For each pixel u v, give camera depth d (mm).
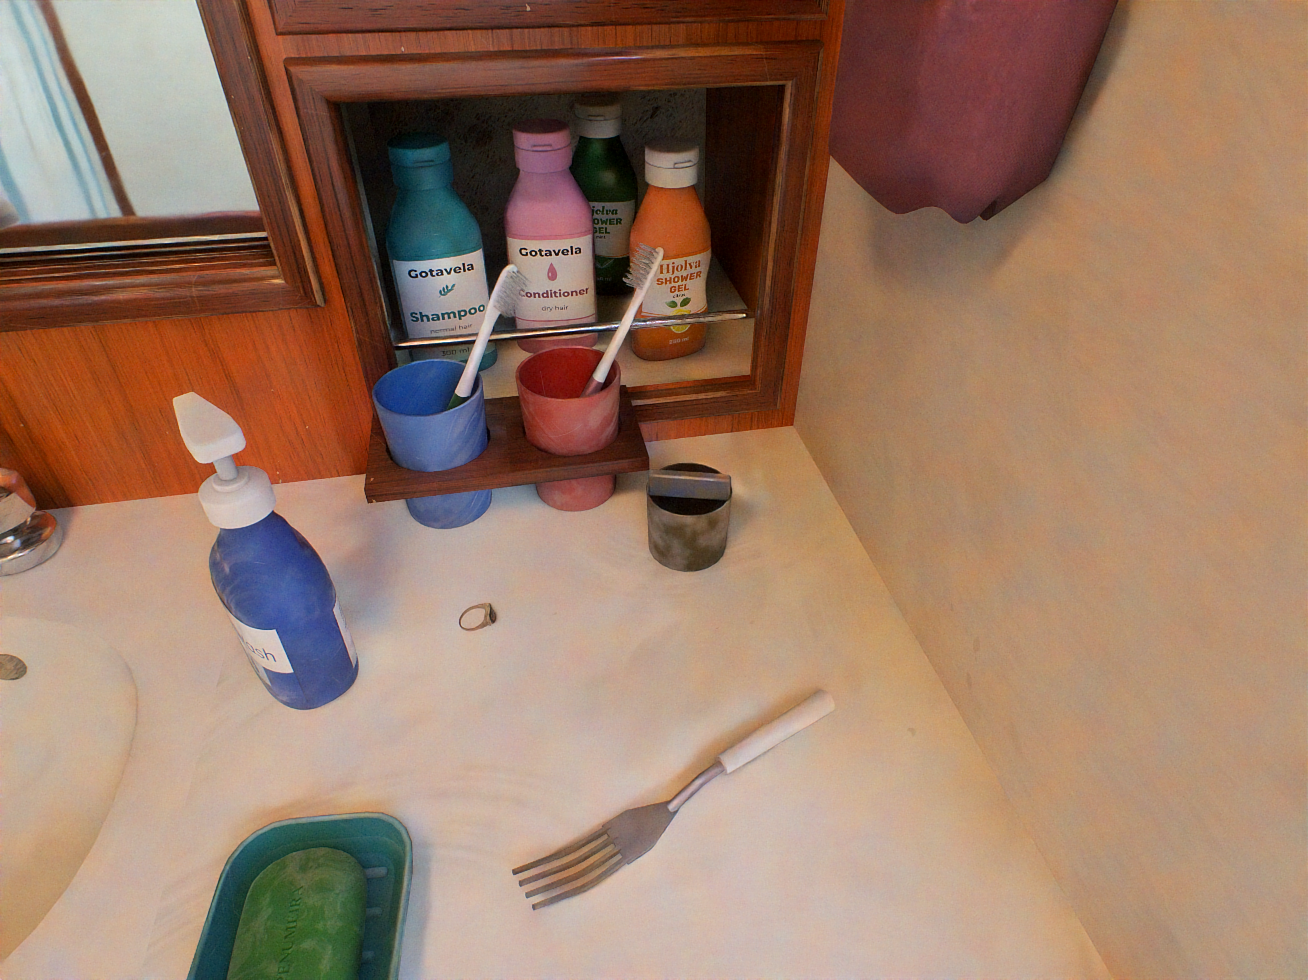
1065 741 359
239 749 429
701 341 676
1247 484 253
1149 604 300
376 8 418
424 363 546
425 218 569
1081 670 343
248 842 368
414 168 544
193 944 355
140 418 546
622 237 728
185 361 528
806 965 350
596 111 659
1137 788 318
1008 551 384
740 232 751
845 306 533
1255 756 263
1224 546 265
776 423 657
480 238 597
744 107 697
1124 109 284
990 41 268
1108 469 312
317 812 402
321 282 510
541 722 443
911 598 490
